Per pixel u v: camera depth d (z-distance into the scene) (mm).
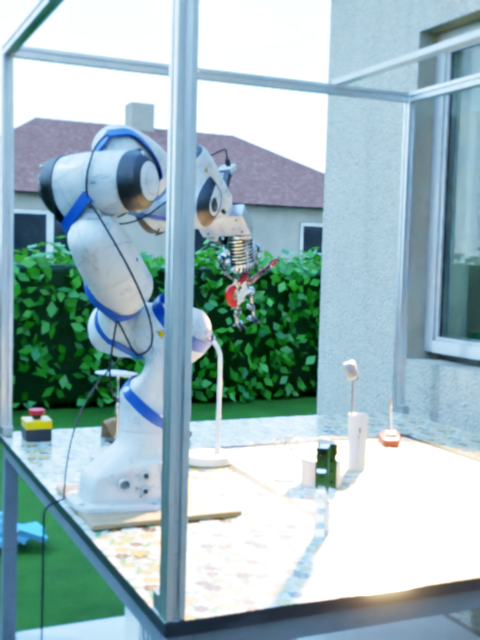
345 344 3444
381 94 2828
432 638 2525
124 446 1726
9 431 2394
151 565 1426
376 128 3242
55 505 1808
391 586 1362
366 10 3300
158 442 1726
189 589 1327
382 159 3208
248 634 1269
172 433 1188
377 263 3240
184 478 1200
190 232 1177
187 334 1186
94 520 1622
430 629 2586
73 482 1931
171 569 1202
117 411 2195
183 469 1198
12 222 2385
